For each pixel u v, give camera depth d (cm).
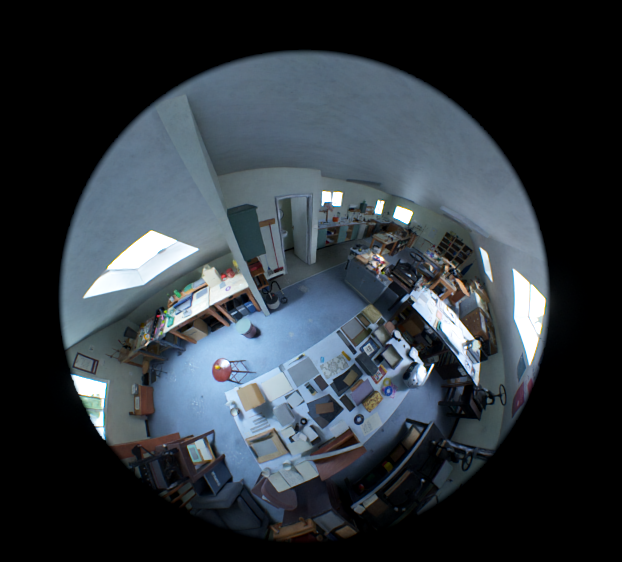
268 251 242.2
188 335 165.9
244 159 64.3
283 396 89.0
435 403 94.9
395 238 342.4
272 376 101.3
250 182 124.5
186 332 158.8
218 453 64.3
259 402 74.0
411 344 178.0
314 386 95.6
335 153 64.3
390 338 118.0
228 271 181.1
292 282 300.8
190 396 117.2
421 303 154.9
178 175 20.0
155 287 122.6
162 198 23.8
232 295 174.1
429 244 412.5
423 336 160.8
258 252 136.0
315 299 265.3
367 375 98.5
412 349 104.7
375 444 81.4
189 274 193.9
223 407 120.2
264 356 185.2
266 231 206.0
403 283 191.9
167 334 161.8
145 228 28.9
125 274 49.5
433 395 106.4
